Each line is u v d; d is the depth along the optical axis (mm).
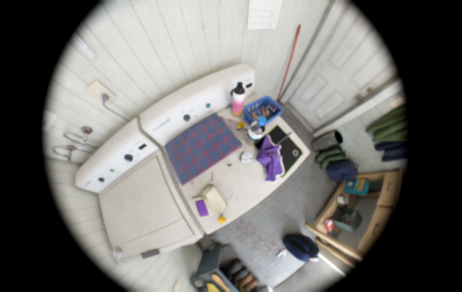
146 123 370
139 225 309
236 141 417
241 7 280
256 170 422
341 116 867
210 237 893
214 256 683
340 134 913
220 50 452
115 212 321
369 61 362
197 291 361
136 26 177
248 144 472
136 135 363
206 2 219
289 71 1057
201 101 453
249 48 523
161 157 461
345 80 666
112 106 323
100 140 373
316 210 952
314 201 1010
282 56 740
